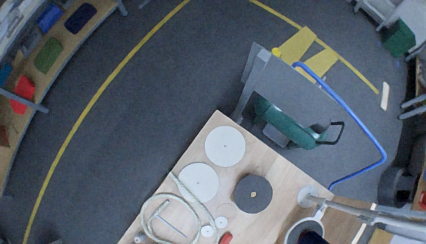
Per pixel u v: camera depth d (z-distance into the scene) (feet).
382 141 4.474
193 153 1.872
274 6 5.591
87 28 4.508
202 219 1.712
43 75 4.159
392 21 4.861
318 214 1.349
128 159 4.394
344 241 1.124
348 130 4.572
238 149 1.853
